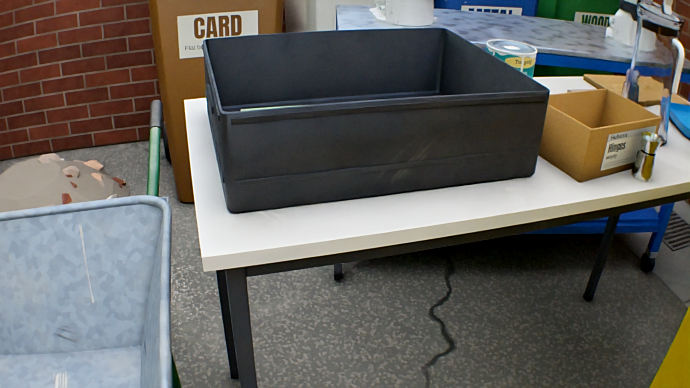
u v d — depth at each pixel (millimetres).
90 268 1043
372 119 706
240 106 1019
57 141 2489
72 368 1000
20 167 1978
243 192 704
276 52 990
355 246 694
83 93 2422
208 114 962
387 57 1056
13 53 2205
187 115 1000
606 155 821
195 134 929
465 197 774
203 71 1884
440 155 762
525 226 807
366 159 732
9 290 994
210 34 1820
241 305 724
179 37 1795
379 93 1089
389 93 1094
